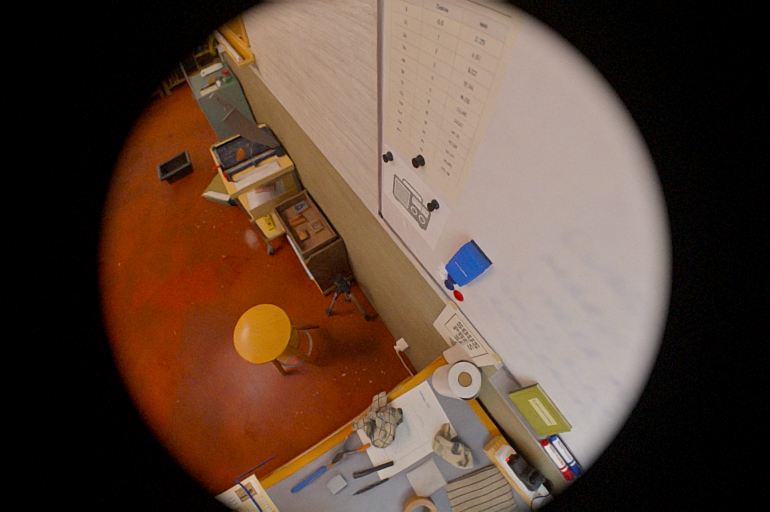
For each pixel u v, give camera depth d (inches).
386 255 37.43
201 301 79.08
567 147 8.55
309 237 63.32
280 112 48.37
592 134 7.50
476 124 11.60
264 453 61.01
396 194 22.99
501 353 21.48
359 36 15.54
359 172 29.22
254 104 74.57
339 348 73.89
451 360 34.59
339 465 30.19
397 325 59.91
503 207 13.01
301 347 73.77
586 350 12.60
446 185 16.15
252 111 88.25
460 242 18.21
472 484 28.97
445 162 15.05
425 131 15.04
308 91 29.16
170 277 82.52
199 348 72.46
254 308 50.54
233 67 75.07
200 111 126.46
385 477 29.66
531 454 28.29
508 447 28.45
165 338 73.20
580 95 7.10
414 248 25.94
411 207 21.83
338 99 23.59
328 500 28.22
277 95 43.27
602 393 12.73
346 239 58.20
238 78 77.34
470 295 21.03
